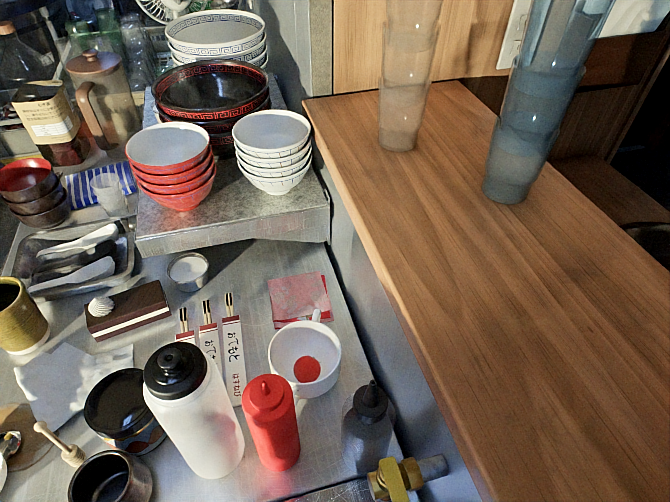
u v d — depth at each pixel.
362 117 0.700
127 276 0.768
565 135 0.982
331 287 0.773
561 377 0.377
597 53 0.771
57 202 0.849
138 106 1.228
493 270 0.466
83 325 0.717
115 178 0.998
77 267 0.806
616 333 0.409
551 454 0.332
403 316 0.431
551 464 0.327
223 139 0.736
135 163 0.619
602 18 0.724
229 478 0.551
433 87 0.776
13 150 2.122
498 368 0.384
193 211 0.721
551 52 0.820
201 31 0.966
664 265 0.719
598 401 0.362
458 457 0.414
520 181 0.578
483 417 0.353
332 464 0.563
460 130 0.671
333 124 0.684
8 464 0.563
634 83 0.844
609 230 0.510
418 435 0.525
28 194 0.797
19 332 0.638
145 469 0.523
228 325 0.709
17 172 0.852
